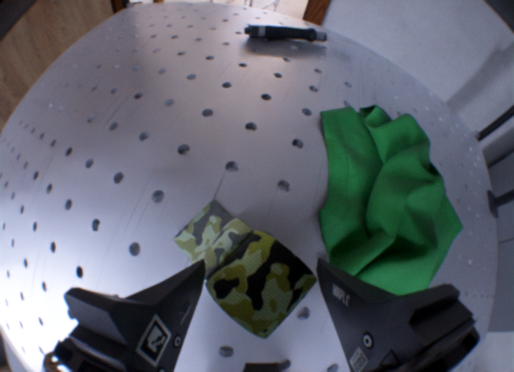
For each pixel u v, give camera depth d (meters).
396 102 0.267
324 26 0.459
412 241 0.142
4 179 0.117
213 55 0.235
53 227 0.127
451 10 0.175
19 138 0.143
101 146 0.165
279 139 0.196
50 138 0.156
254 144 0.190
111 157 0.163
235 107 0.203
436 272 0.170
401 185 0.156
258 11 0.324
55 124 0.164
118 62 0.215
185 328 0.082
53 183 0.141
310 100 0.224
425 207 0.157
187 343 0.121
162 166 0.168
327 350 0.132
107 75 0.203
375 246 0.139
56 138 0.158
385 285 0.151
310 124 0.210
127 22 0.274
